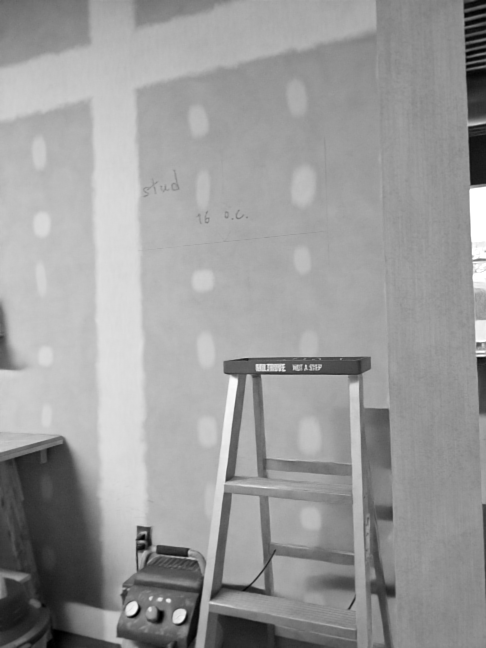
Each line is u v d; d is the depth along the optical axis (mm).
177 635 1624
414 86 1031
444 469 1005
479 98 4663
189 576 1765
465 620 989
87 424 2269
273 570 1943
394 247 1043
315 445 1887
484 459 3787
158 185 2144
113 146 2229
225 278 2027
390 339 1045
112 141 2231
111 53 2237
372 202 1817
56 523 2328
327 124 1880
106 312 2236
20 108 2427
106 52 2247
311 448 1892
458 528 995
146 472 2154
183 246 2097
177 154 2111
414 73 1031
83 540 2272
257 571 1967
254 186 1984
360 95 1836
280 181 1945
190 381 2081
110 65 2238
